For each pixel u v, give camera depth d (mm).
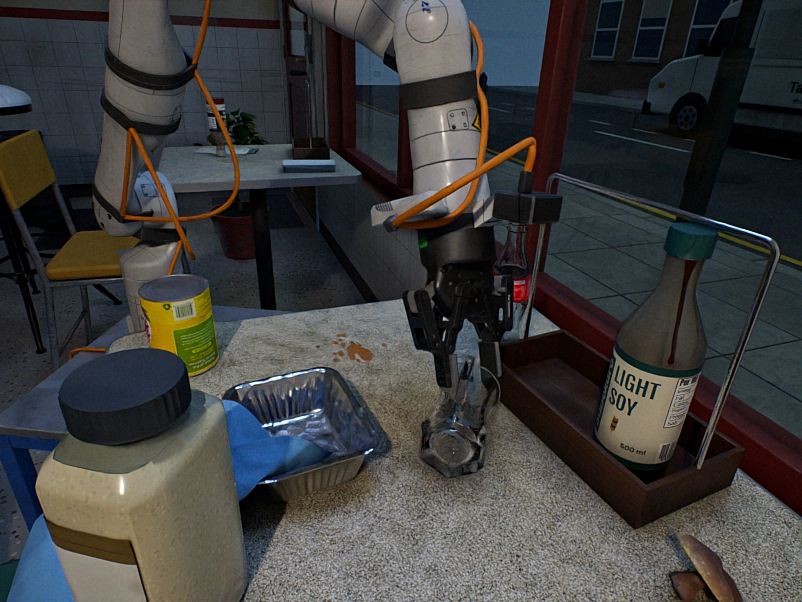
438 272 489
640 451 452
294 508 447
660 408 430
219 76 3967
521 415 558
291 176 1575
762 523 448
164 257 831
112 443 255
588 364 621
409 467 495
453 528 433
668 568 406
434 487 473
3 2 3388
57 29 3534
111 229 782
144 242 856
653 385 423
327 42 2615
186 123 4028
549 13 1065
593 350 612
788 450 729
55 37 3548
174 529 276
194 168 1634
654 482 426
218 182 1491
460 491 470
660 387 422
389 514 444
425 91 466
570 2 1025
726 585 354
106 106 655
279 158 1818
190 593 301
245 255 2919
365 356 669
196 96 3973
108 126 679
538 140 1152
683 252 393
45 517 273
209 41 3850
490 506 455
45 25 3505
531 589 386
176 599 289
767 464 733
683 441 519
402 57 468
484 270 525
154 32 583
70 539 266
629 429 449
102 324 2229
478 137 489
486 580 392
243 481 412
